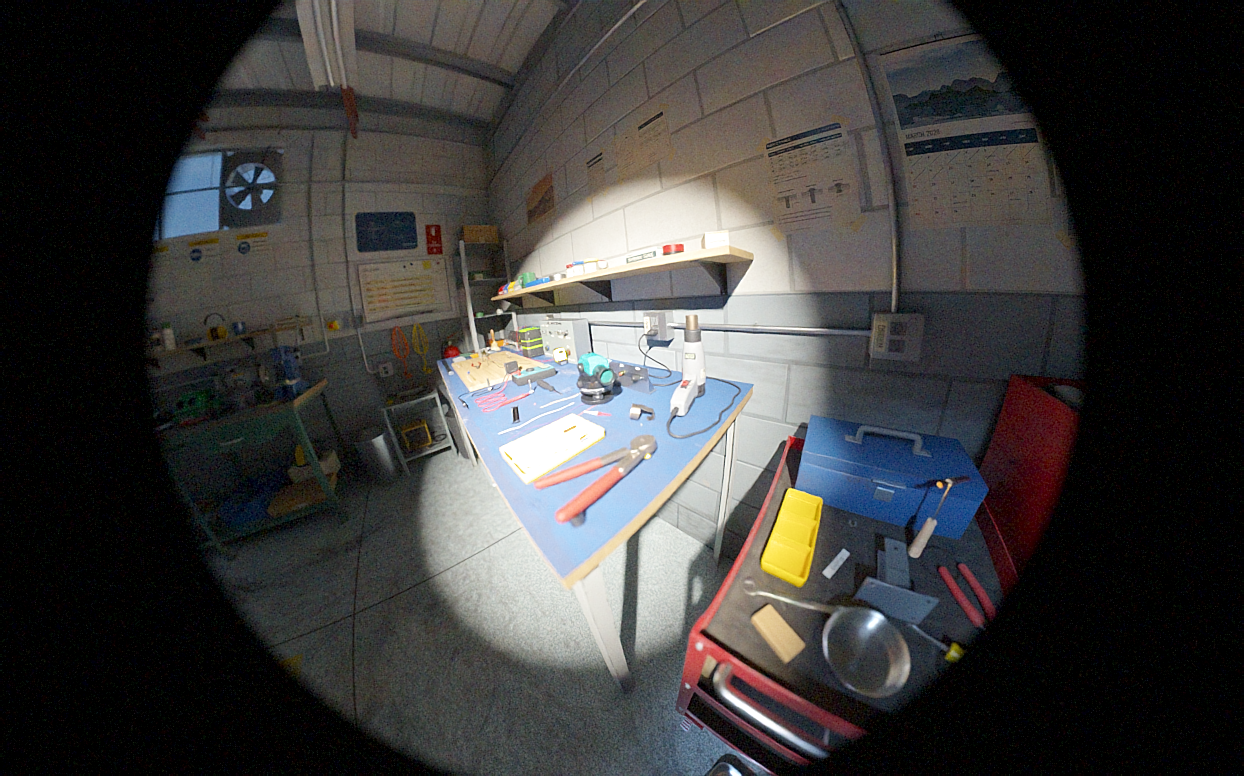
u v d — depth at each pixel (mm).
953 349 313
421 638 506
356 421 1449
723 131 589
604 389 672
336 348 1353
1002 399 234
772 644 178
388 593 645
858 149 376
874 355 413
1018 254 189
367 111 1183
